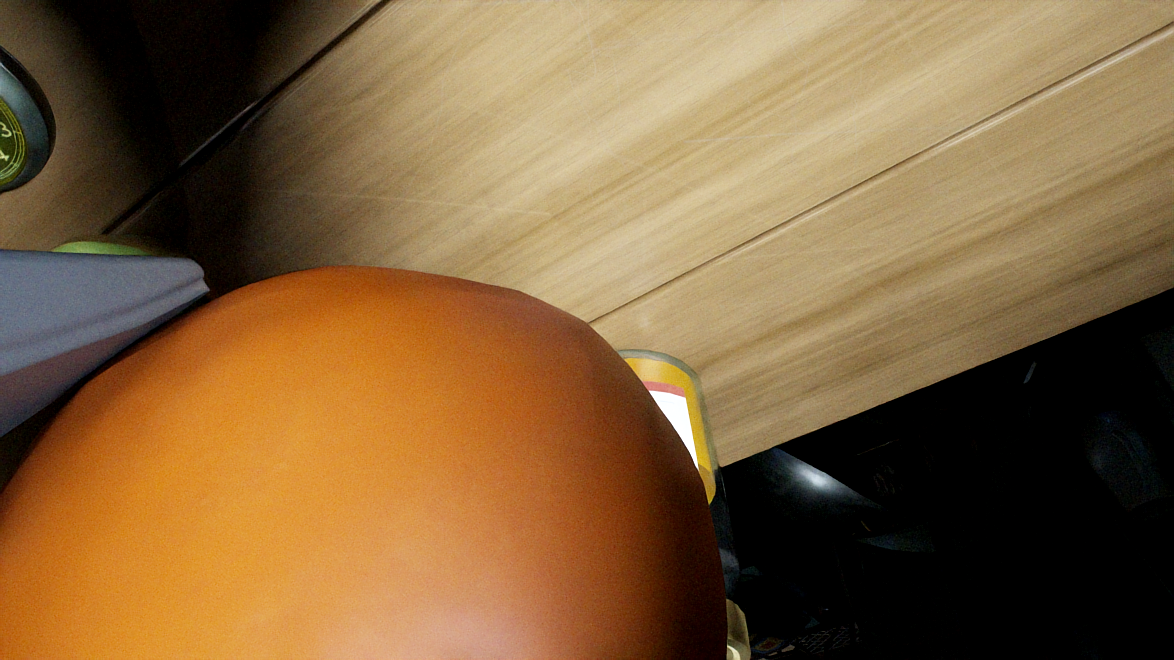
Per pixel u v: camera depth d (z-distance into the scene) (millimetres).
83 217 233
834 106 226
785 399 343
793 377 331
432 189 237
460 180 235
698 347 309
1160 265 294
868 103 226
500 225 250
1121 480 1272
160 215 235
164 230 240
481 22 197
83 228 237
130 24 189
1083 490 447
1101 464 1303
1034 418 452
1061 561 458
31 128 196
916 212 261
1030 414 453
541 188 240
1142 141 245
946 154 243
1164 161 253
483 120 219
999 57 217
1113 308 312
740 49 209
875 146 238
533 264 265
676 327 298
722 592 58
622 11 198
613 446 52
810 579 2012
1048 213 267
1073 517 450
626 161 235
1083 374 1747
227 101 208
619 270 271
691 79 215
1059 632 481
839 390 341
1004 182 254
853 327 307
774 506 663
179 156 220
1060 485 449
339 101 211
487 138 224
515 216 248
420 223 247
